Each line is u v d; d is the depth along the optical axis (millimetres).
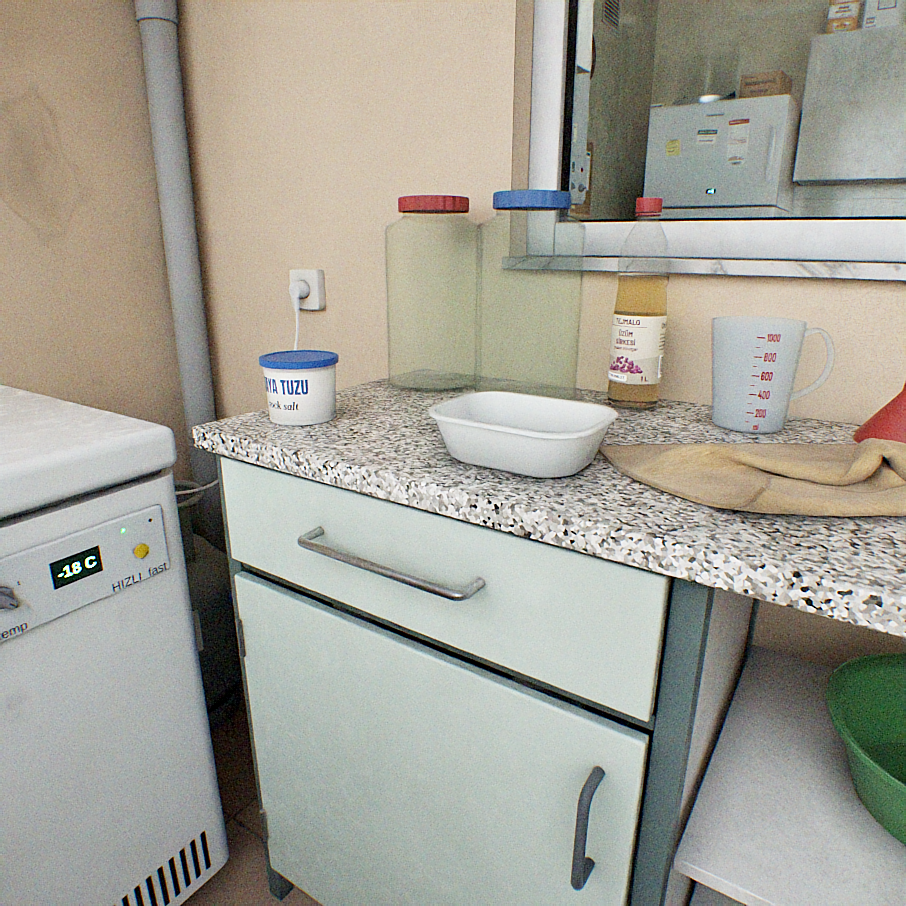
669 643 555
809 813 694
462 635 668
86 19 1273
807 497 547
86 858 873
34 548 745
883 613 431
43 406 979
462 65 1048
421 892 827
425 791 768
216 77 1364
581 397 999
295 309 1336
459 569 647
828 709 707
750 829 675
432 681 711
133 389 1504
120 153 1381
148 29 1308
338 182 1252
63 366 1360
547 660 614
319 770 886
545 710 631
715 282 920
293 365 801
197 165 1466
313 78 1222
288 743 912
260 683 913
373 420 862
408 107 1124
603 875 644
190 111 1435
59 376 1357
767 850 651
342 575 750
